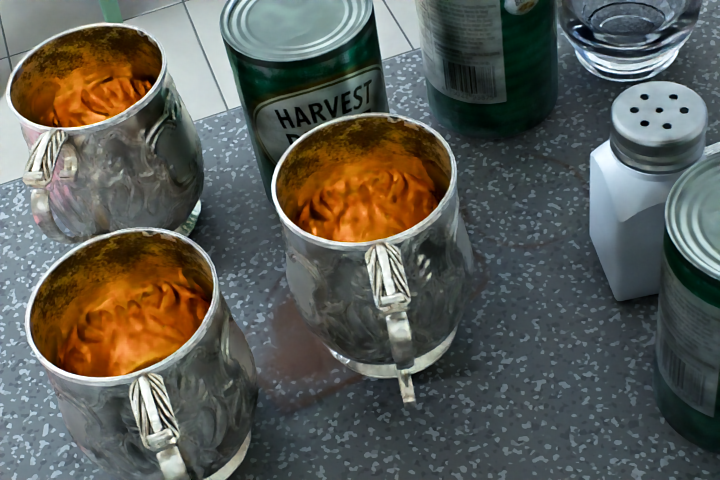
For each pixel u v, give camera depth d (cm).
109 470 49.9
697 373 47.6
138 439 47.6
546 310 56.8
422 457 52.5
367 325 50.9
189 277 51.5
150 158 57.1
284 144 58.2
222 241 62.5
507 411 53.5
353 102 56.9
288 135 57.6
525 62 61.3
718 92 64.9
